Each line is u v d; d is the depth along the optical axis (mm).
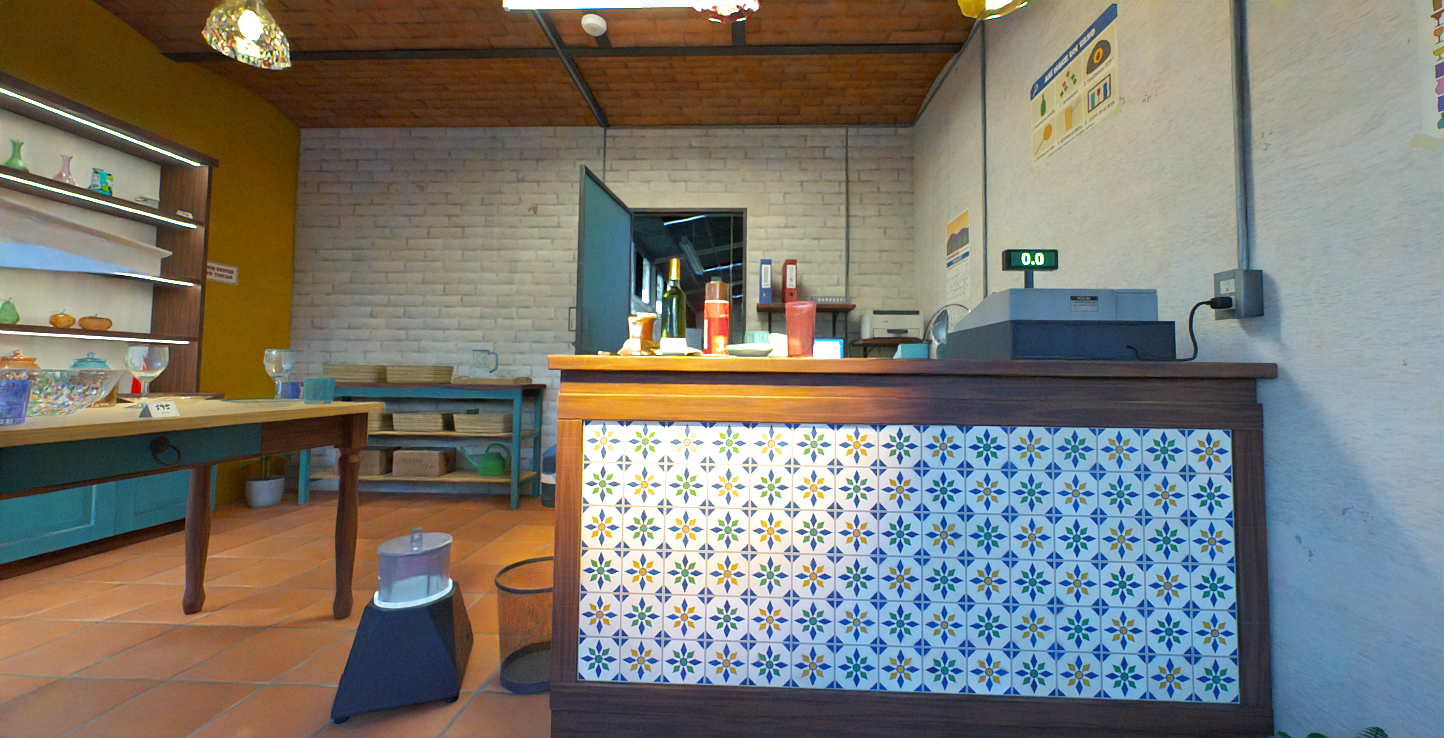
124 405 1573
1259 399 1144
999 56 2370
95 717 1262
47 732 1204
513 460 3239
